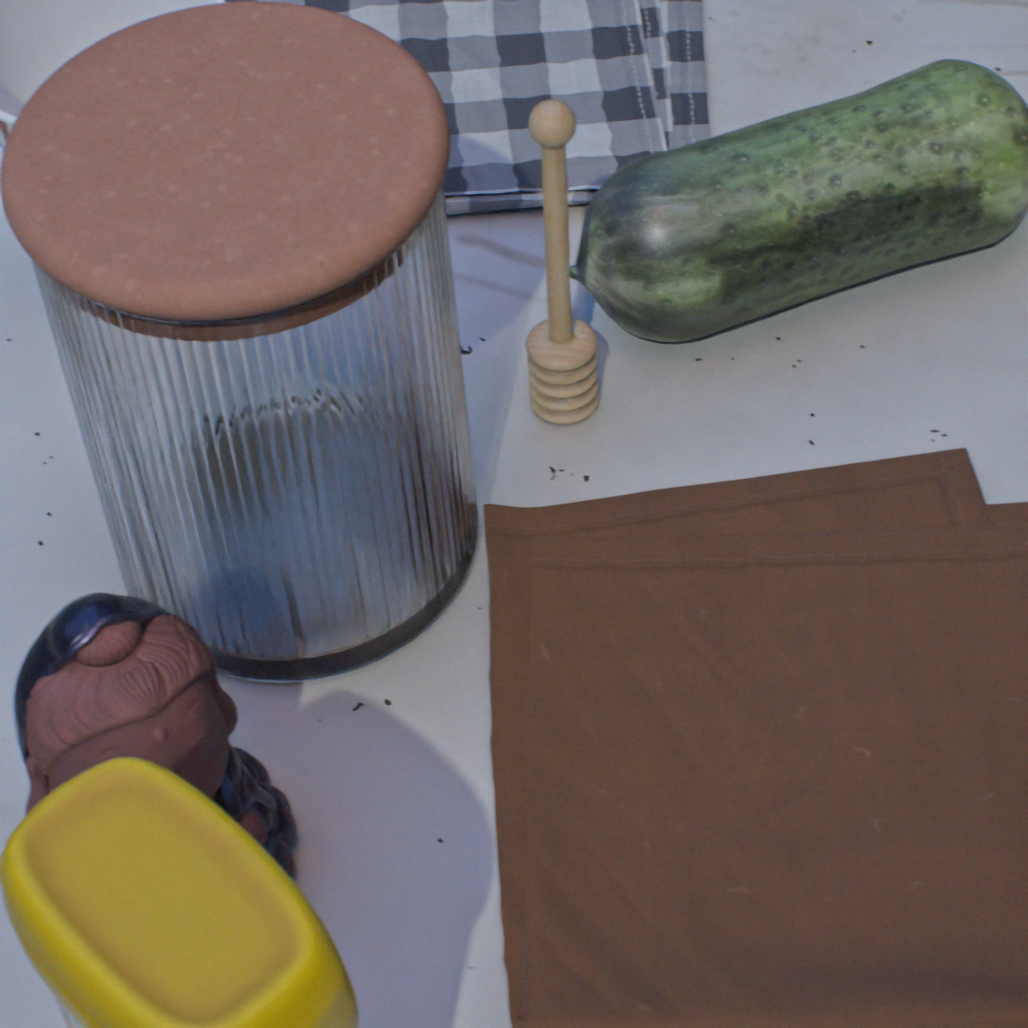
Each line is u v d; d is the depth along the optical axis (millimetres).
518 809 607
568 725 620
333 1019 427
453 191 751
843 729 615
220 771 559
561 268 656
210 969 420
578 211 753
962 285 722
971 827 593
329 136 557
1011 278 723
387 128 557
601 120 773
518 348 716
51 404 712
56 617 538
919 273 726
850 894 583
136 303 530
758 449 684
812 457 681
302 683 640
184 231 539
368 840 606
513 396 703
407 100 564
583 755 614
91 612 531
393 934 588
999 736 610
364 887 598
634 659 633
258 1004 415
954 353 704
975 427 685
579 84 786
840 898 582
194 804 442
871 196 691
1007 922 575
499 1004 574
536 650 636
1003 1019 550
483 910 591
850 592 643
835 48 797
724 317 695
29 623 659
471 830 607
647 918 581
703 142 701
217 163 553
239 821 575
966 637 631
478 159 764
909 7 809
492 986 577
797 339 711
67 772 541
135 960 423
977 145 695
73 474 694
